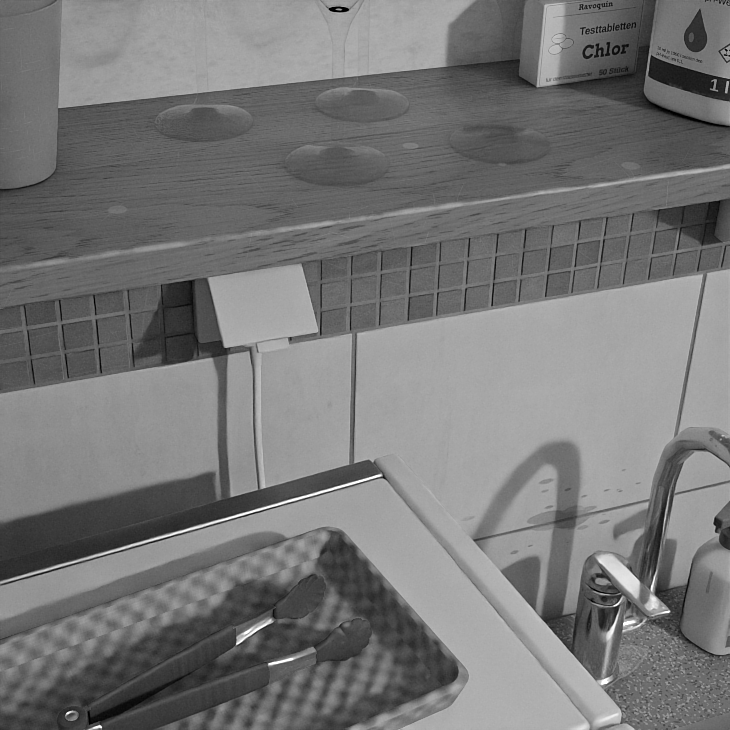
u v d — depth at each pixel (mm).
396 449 1136
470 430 1155
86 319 966
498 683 762
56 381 983
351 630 752
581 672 771
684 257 1141
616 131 862
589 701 751
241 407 1055
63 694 738
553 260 1092
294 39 913
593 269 1112
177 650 769
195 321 992
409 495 910
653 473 1269
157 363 1007
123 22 864
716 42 846
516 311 1105
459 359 1110
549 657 780
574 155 826
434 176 793
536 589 1294
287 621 792
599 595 1181
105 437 1023
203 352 1015
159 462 1054
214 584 805
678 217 1116
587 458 1226
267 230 727
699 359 1212
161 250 709
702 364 1216
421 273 1050
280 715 729
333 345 1056
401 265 1040
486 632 797
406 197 766
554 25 906
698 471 1290
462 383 1124
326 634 784
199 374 1024
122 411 1016
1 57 710
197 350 1014
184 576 796
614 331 1156
